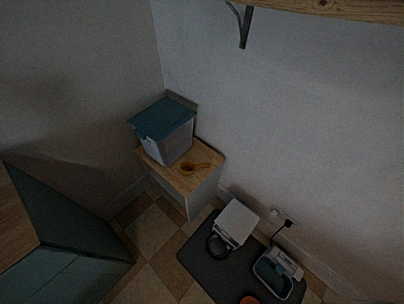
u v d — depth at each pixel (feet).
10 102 1.813
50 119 2.150
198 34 2.029
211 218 4.226
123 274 3.283
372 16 0.736
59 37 1.807
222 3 1.641
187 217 4.075
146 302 3.286
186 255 3.740
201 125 3.177
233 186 3.757
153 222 4.201
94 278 2.499
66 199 2.769
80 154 2.726
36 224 1.549
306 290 3.367
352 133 1.547
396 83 1.201
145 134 2.424
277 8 0.922
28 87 1.845
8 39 1.588
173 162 3.089
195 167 2.900
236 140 2.741
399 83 1.192
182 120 2.573
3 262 1.284
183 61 2.481
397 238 1.886
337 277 3.034
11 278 1.373
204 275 3.513
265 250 3.710
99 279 2.648
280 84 1.721
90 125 2.582
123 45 2.298
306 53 1.424
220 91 2.342
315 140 1.822
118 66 2.403
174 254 3.768
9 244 1.354
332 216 2.304
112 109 2.707
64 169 2.666
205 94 2.588
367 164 1.621
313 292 3.351
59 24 1.759
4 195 1.609
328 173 1.953
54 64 1.892
